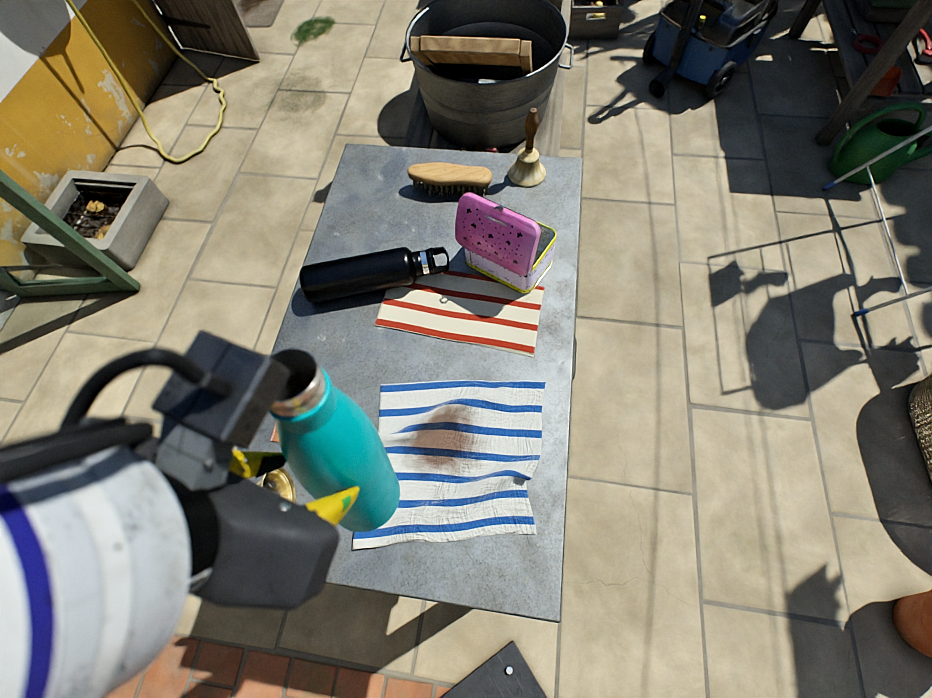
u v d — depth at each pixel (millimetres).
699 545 1423
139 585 153
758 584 1368
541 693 1269
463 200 781
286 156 2259
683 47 2126
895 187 1983
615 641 1324
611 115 2266
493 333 853
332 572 694
